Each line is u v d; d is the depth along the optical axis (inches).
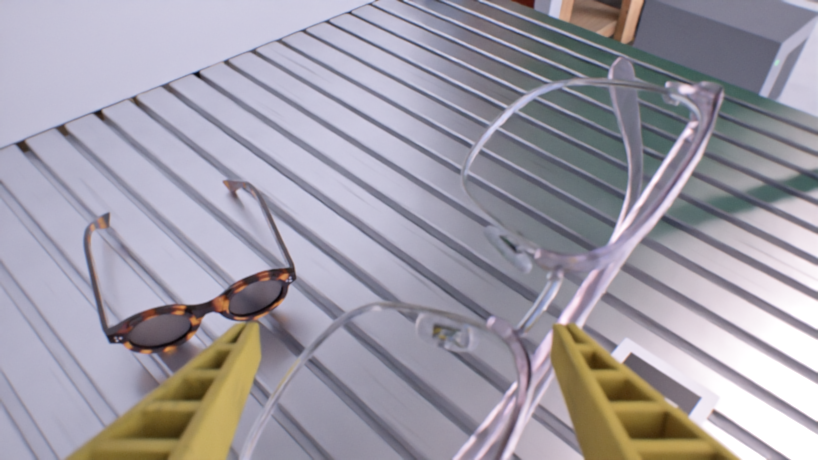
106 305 17.99
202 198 21.13
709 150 23.37
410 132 23.88
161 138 23.28
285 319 17.15
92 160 22.98
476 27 30.61
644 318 17.52
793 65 62.05
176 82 26.25
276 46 28.77
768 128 24.53
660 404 3.44
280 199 20.85
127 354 16.21
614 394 3.77
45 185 21.15
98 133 23.44
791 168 22.93
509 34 30.12
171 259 18.73
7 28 20.93
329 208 20.62
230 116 24.45
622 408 3.41
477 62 28.02
